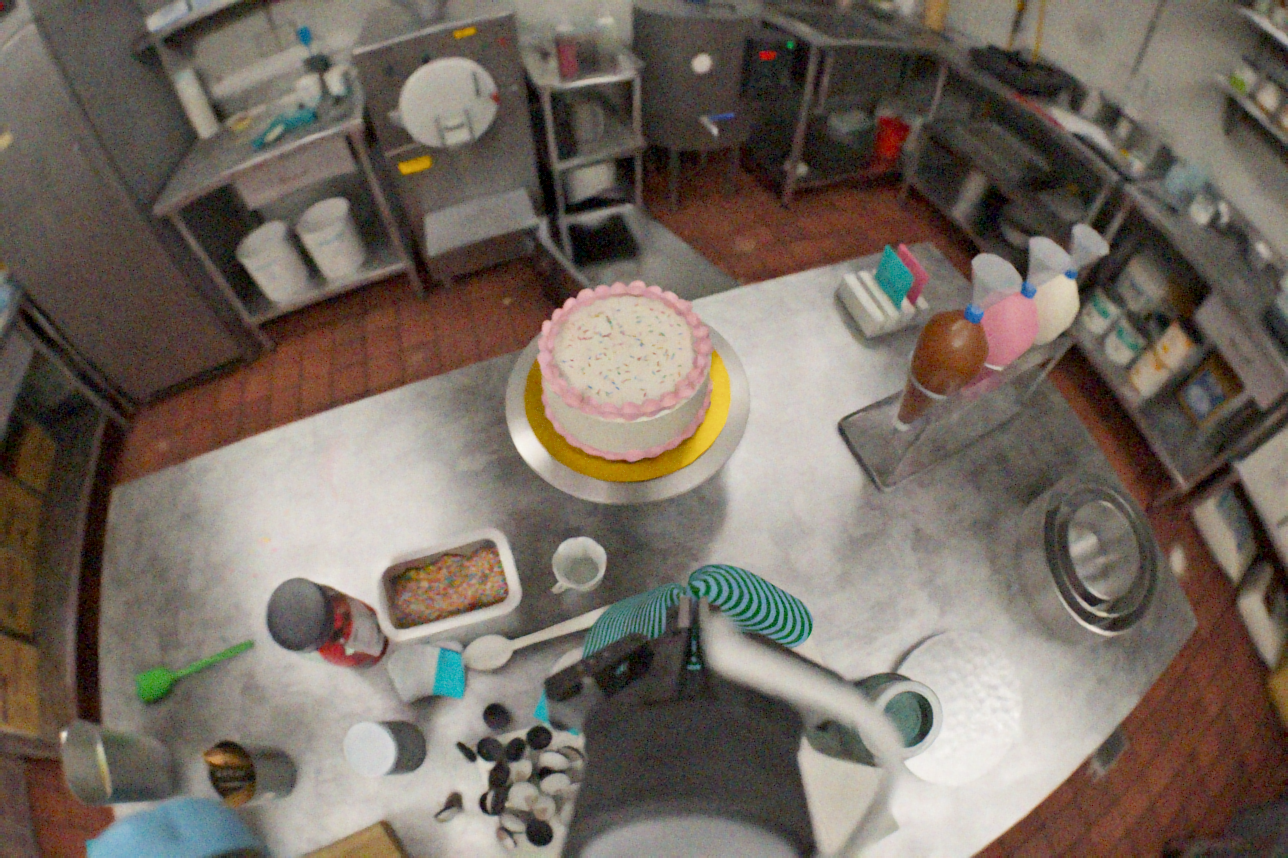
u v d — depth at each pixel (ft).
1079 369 6.181
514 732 1.656
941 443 2.314
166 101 4.475
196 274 5.163
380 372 6.361
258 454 2.349
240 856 0.262
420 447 2.379
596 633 1.558
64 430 4.915
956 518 2.097
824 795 1.475
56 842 1.999
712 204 8.215
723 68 5.939
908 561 2.001
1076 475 1.969
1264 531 3.908
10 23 1.582
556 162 6.117
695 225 7.888
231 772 1.325
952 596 1.891
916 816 1.373
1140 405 4.864
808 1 7.093
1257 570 3.696
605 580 2.017
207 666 1.683
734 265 7.342
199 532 2.072
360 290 7.288
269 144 4.571
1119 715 1.424
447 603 1.867
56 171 2.972
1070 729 1.451
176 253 4.728
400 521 2.159
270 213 6.959
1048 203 5.809
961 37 6.758
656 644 0.753
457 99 4.812
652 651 0.733
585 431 1.823
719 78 6.051
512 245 6.824
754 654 0.289
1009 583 1.891
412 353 6.529
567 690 0.619
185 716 1.520
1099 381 6.056
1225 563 3.934
